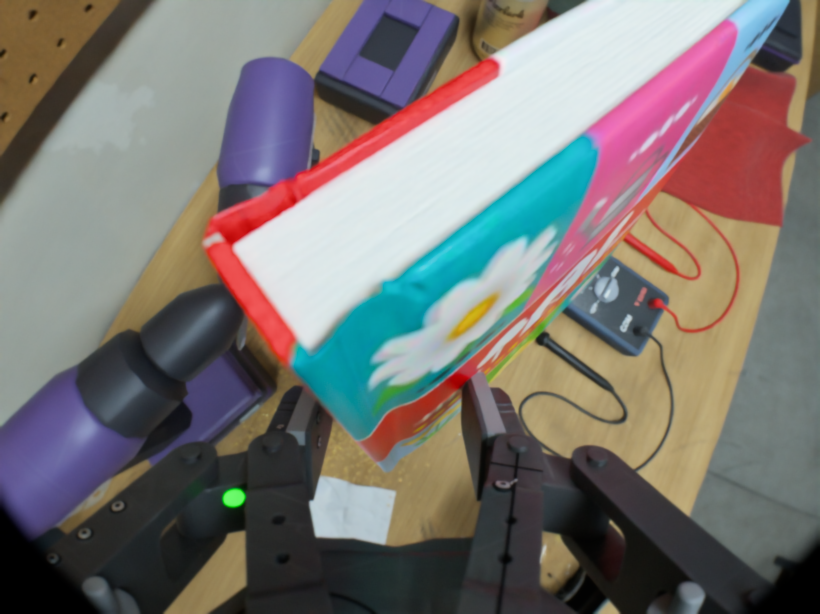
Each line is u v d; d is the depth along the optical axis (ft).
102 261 1.245
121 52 0.972
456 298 0.211
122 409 0.637
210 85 1.351
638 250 1.548
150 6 0.984
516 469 0.325
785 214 4.881
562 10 1.590
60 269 1.093
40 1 0.652
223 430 1.205
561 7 1.580
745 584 0.207
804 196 4.962
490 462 0.332
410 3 1.579
